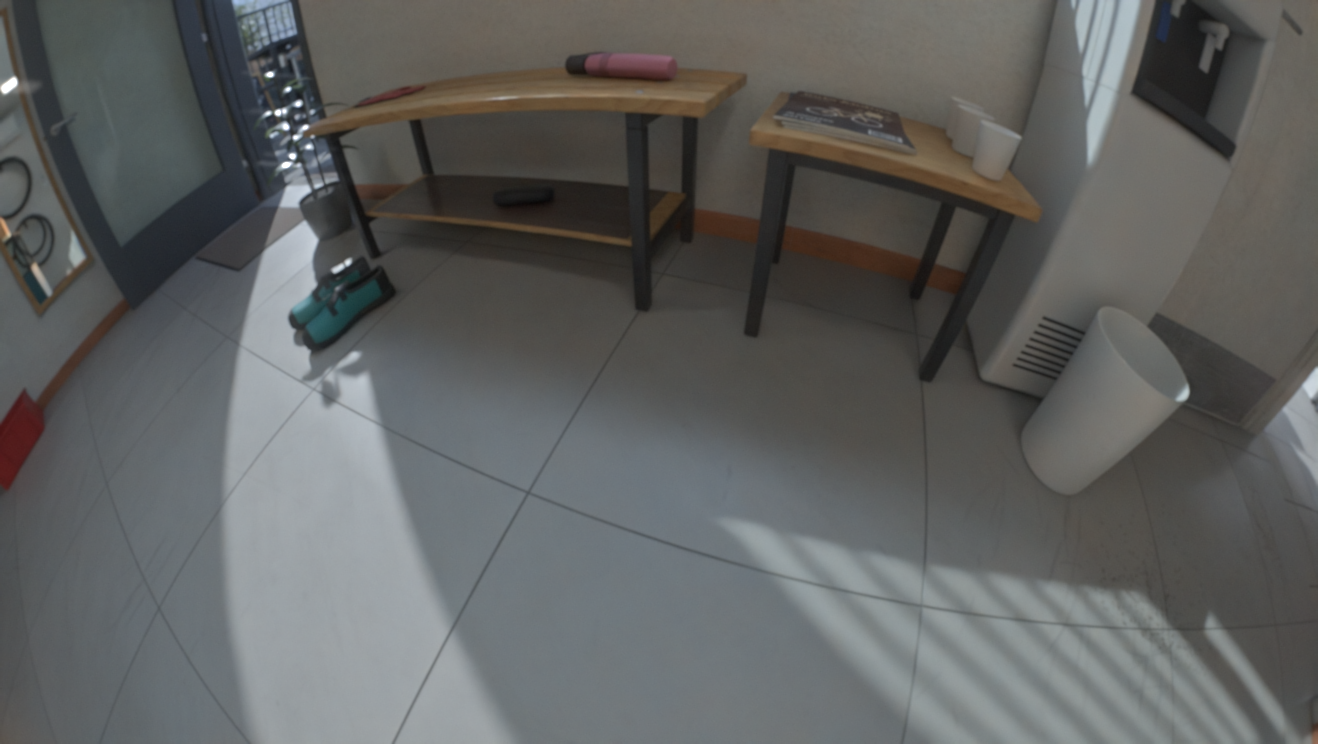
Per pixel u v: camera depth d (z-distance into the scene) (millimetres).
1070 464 561
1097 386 484
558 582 548
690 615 522
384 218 1338
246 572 484
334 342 879
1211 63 229
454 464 671
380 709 393
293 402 748
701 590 545
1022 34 540
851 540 588
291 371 812
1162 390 460
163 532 486
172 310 1044
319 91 1156
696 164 997
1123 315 517
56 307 664
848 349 865
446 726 396
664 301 963
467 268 1070
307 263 1160
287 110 893
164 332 947
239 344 885
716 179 1062
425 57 996
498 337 883
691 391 786
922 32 638
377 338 886
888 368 829
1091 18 347
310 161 2178
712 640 498
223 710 314
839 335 894
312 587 495
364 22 923
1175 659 332
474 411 748
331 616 470
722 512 626
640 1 778
